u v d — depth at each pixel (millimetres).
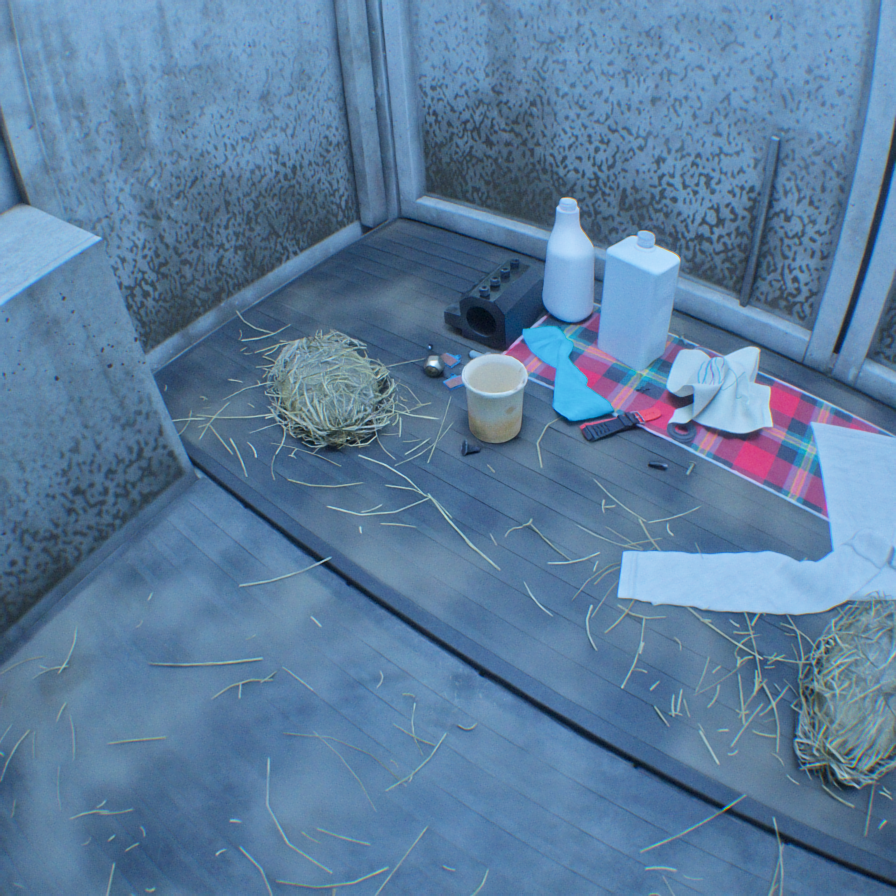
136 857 491
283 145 1132
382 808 546
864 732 495
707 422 866
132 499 791
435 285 1166
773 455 833
